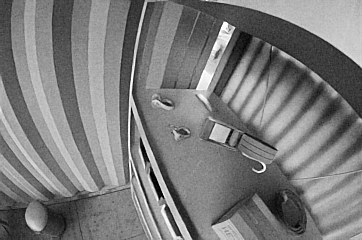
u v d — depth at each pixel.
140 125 0.379
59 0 0.167
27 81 0.293
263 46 0.464
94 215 1.041
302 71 0.375
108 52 0.417
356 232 0.198
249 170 0.396
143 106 0.435
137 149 0.718
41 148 0.525
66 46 0.318
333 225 0.299
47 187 0.766
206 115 0.514
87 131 0.669
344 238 0.237
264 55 0.479
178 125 0.427
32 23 0.154
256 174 0.394
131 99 0.453
